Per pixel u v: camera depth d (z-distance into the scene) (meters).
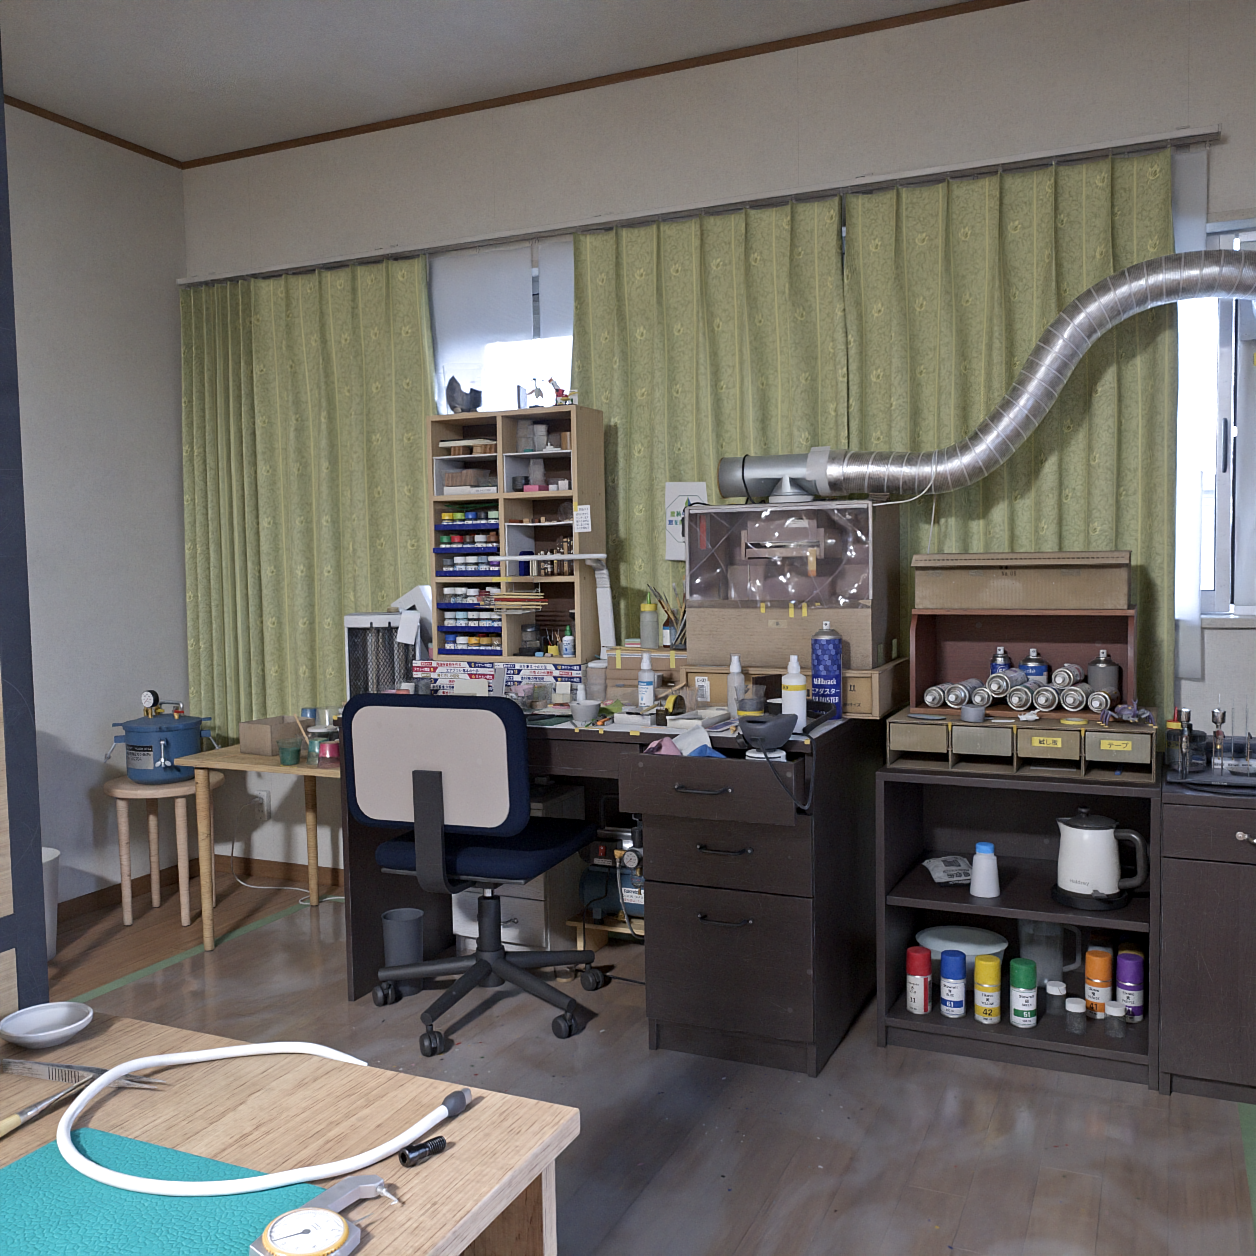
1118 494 2.775
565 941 3.200
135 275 3.793
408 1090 0.734
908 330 2.935
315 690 3.786
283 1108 0.713
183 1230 0.580
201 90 3.354
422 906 3.142
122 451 3.752
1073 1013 2.554
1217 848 2.232
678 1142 2.167
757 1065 2.483
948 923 2.923
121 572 3.753
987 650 2.829
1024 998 2.477
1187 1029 2.274
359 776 2.596
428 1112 0.705
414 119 3.566
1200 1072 2.269
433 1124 0.680
